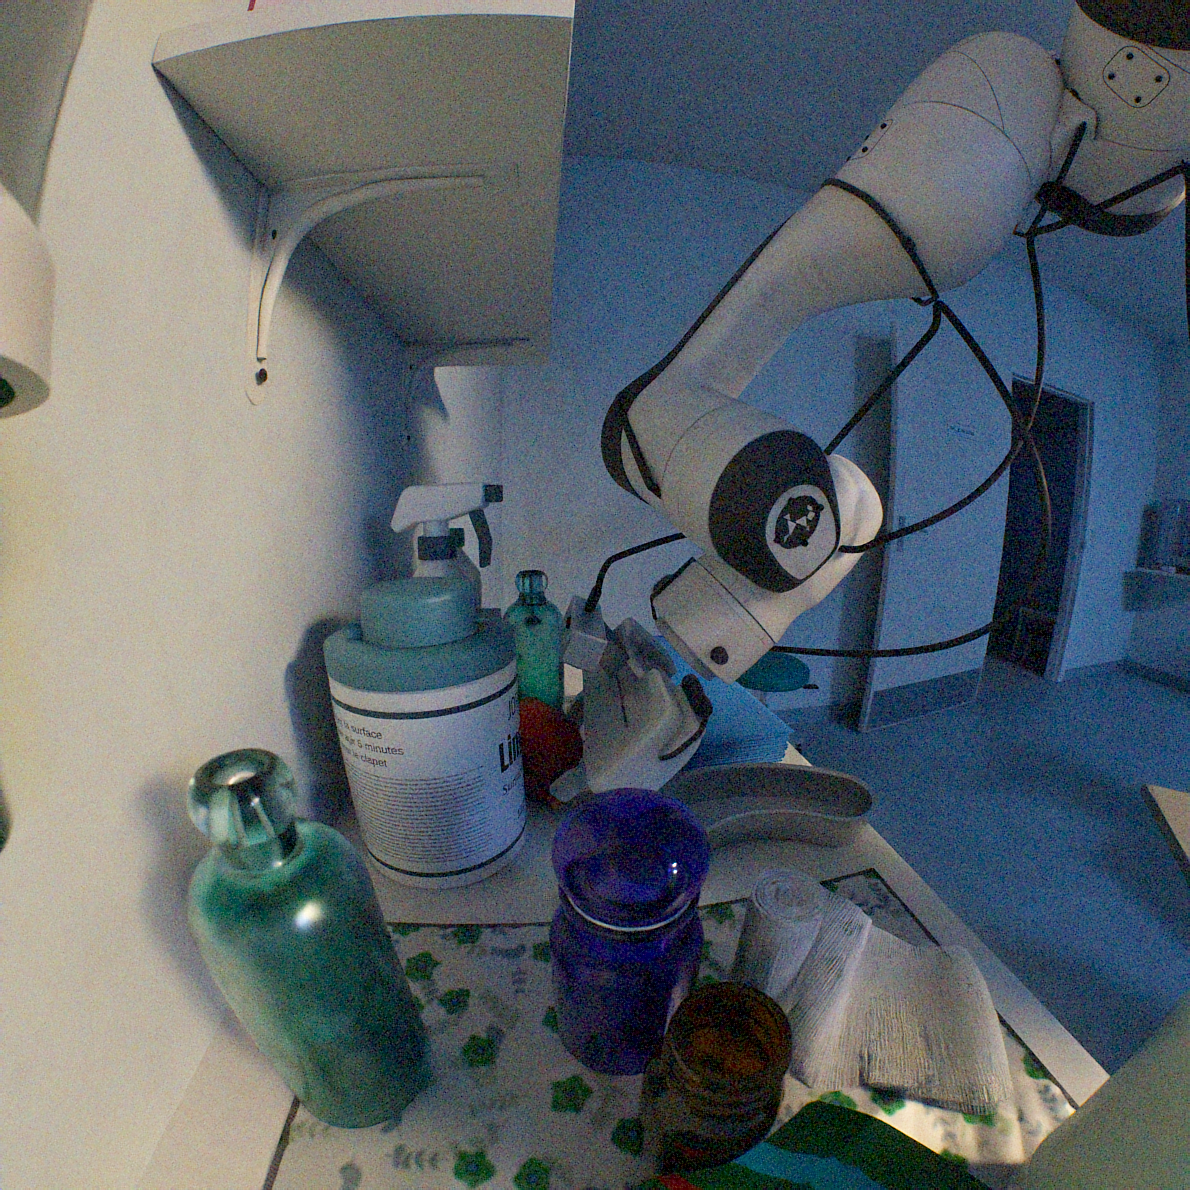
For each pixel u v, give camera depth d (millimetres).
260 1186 86
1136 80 99
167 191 123
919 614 2097
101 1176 60
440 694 236
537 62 133
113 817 121
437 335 486
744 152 1518
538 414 1848
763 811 297
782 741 414
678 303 1809
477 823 261
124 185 102
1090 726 1955
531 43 123
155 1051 105
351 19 100
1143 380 2217
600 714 340
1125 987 643
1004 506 2156
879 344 1948
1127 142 129
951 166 160
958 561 2113
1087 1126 62
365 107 146
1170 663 2344
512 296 393
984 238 180
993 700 2424
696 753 403
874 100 1097
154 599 156
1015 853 1200
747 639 313
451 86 142
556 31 117
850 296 263
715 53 1013
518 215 258
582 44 1000
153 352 141
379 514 460
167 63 92
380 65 124
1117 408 2228
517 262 326
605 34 960
